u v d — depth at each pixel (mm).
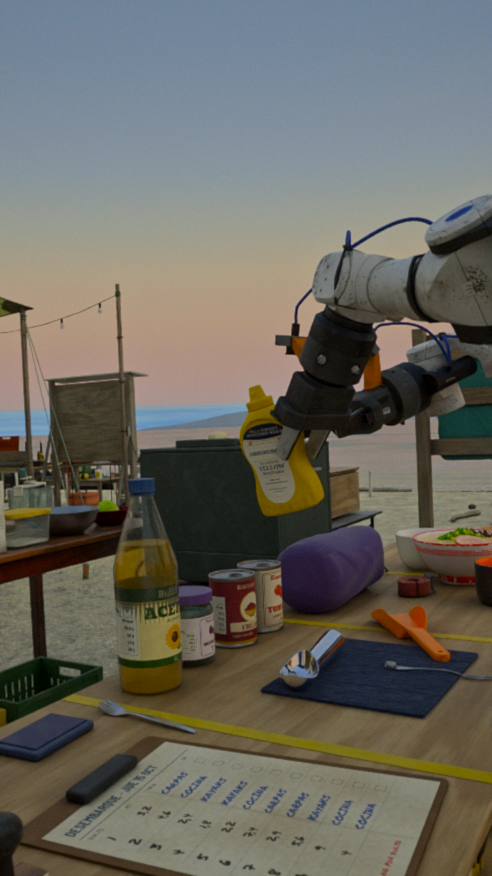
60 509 2546
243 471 2076
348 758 765
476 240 671
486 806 654
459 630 1209
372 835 611
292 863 576
